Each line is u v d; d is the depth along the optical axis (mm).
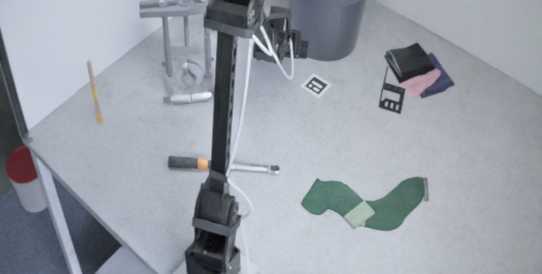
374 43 1839
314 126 1585
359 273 1285
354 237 1350
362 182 1460
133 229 1343
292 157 1509
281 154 1514
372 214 1386
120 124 1566
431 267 1297
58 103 1599
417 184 1445
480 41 1781
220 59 1023
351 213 1383
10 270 2301
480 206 1417
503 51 1737
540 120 1636
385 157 1519
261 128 1573
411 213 1399
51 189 1649
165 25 1538
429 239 1349
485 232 1363
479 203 1423
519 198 1436
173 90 1618
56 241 2415
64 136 1529
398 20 1930
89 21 1579
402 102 1655
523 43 1671
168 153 1503
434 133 1583
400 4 1932
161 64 1736
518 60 1712
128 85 1670
